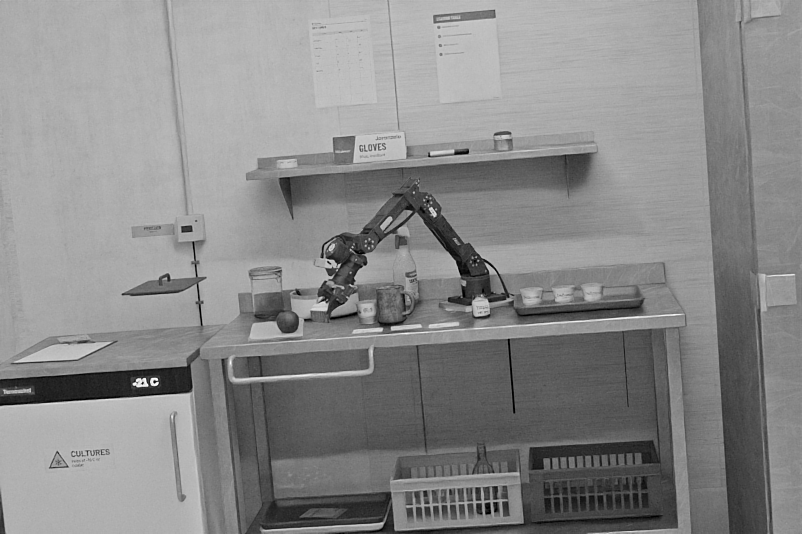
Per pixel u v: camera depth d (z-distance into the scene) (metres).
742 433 4.560
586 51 5.016
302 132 5.127
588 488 4.915
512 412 5.190
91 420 4.591
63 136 5.196
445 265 5.145
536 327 4.420
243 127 5.142
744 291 4.275
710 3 4.563
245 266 5.202
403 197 4.666
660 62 5.001
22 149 5.214
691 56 4.990
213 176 5.171
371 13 5.058
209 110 5.144
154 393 4.564
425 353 5.189
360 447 5.249
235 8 5.093
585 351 5.143
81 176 5.209
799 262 4.002
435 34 5.046
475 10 5.029
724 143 4.475
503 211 5.106
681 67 4.997
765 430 4.097
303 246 5.177
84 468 4.611
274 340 4.520
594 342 5.136
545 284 5.050
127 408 4.577
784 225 3.993
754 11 3.927
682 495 4.467
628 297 4.752
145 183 5.194
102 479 4.612
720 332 4.937
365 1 5.055
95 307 5.264
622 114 5.032
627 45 5.003
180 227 5.160
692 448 5.155
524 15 5.018
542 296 4.829
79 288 5.260
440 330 4.447
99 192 5.211
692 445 5.154
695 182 5.041
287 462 5.278
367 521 4.708
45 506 4.637
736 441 4.725
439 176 5.108
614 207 5.073
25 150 5.214
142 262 5.230
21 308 5.283
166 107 5.155
